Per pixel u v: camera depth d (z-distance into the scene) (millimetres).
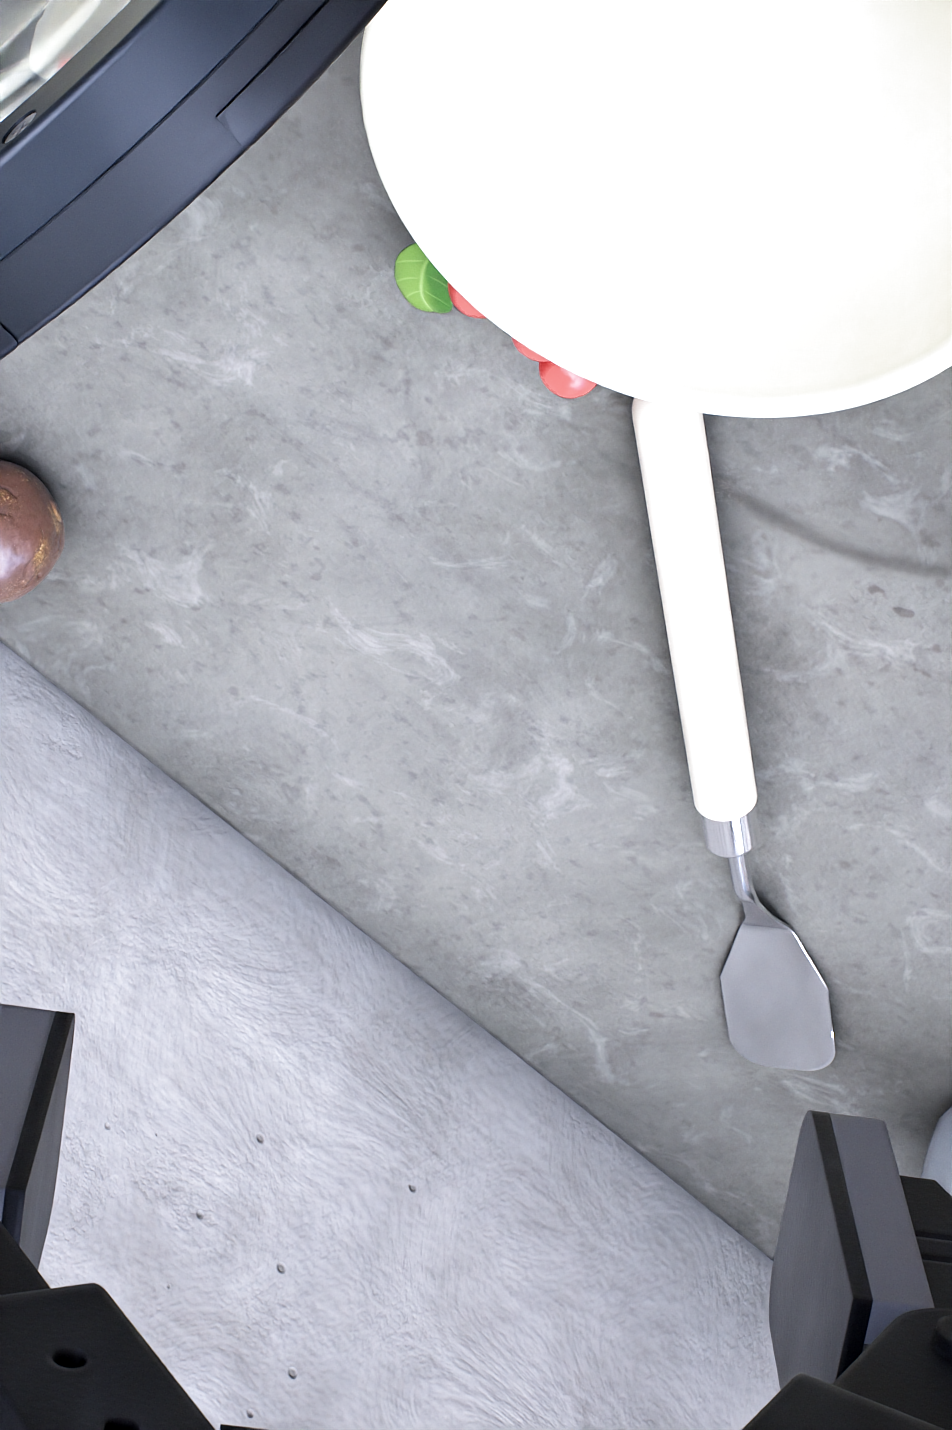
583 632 674
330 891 762
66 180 291
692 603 636
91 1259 693
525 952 757
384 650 695
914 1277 267
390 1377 734
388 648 695
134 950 731
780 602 651
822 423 613
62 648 726
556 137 545
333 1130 750
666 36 545
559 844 725
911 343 518
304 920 767
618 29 544
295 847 754
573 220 545
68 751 740
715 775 667
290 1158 738
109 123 289
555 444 637
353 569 680
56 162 290
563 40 542
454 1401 743
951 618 640
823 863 704
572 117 546
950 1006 727
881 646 651
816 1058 748
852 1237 272
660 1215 809
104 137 290
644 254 547
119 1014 722
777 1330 296
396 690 704
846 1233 273
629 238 548
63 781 735
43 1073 279
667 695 680
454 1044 784
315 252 619
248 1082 738
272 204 613
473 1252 764
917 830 688
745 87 548
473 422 639
